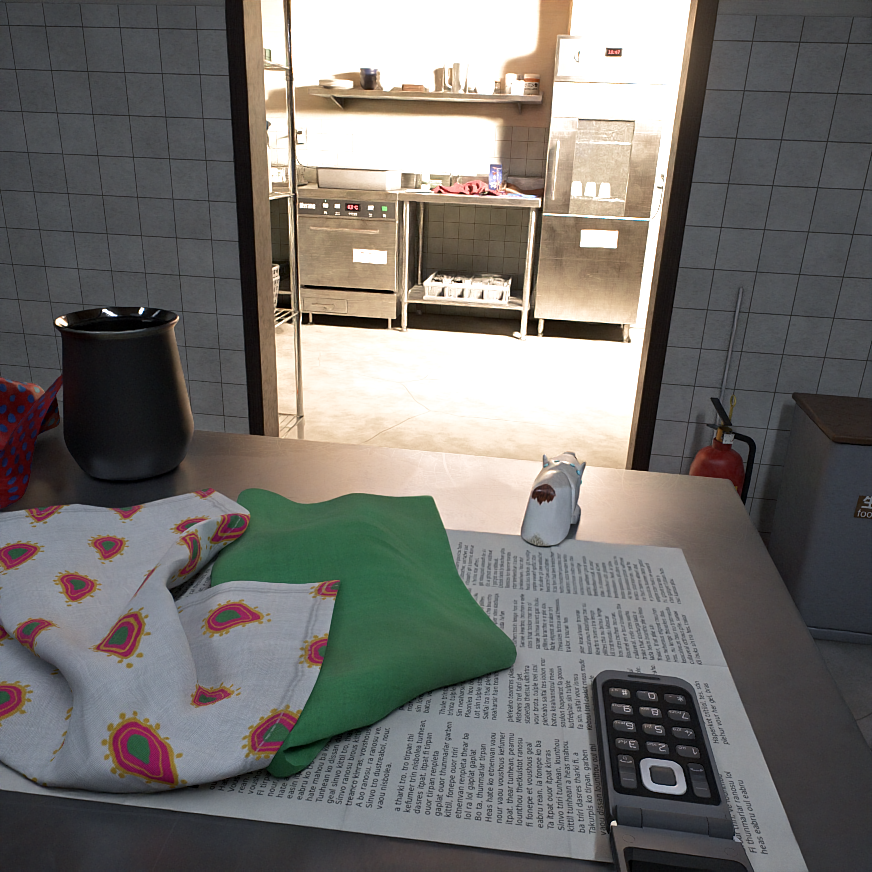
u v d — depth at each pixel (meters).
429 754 0.275
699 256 1.833
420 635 0.309
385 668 0.284
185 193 1.970
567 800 0.258
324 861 0.233
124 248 2.049
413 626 0.315
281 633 0.303
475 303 4.398
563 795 0.260
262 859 0.233
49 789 0.254
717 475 1.778
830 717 0.302
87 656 0.265
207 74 1.857
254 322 2.068
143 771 0.242
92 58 1.885
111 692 0.253
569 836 0.244
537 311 4.421
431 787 0.261
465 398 3.372
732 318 1.873
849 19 1.618
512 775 0.267
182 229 2.005
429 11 4.406
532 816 0.251
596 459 2.762
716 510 0.475
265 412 2.179
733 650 0.341
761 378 1.914
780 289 1.832
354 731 0.284
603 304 4.349
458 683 0.312
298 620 0.310
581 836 0.245
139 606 0.293
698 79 1.700
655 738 0.275
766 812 0.256
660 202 4.476
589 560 0.410
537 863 0.236
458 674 0.302
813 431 1.715
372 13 4.455
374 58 4.540
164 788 0.247
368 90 4.326
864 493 1.627
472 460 0.536
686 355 1.922
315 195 4.279
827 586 1.722
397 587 0.342
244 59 1.831
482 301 4.399
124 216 2.017
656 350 1.929
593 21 3.956
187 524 0.427
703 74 1.695
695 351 1.915
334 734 0.264
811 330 1.855
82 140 1.961
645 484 0.508
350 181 4.302
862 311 1.821
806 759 0.281
